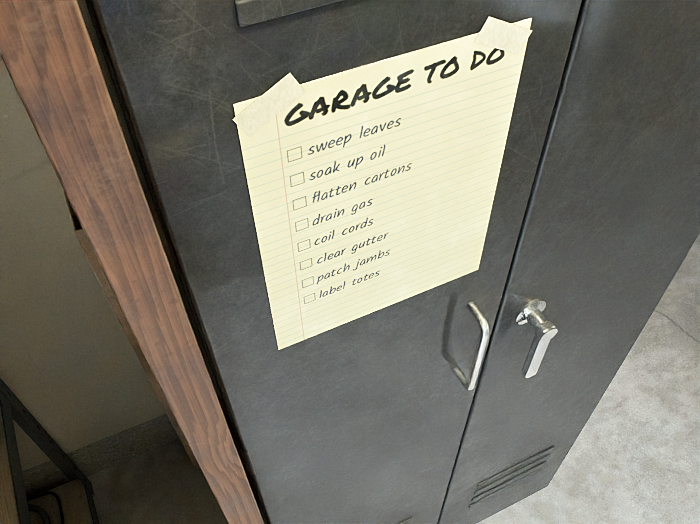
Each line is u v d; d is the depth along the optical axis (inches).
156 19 13.29
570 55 19.76
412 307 26.25
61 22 10.94
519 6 17.31
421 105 18.33
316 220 19.89
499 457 47.41
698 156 27.80
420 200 21.42
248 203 18.19
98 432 62.02
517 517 63.60
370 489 39.98
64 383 54.68
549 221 26.14
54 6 10.70
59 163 12.86
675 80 22.95
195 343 19.05
